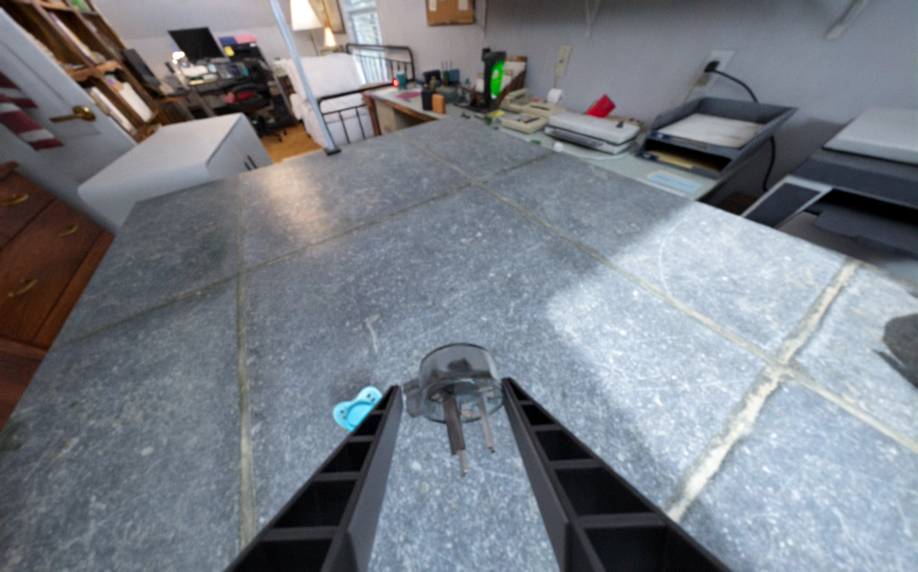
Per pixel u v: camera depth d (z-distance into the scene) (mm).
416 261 467
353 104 2516
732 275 391
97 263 1152
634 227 489
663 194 560
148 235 600
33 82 989
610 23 985
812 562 195
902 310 332
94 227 1233
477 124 995
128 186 744
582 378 302
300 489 58
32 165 1110
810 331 321
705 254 426
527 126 1045
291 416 296
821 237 541
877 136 490
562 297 386
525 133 1074
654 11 873
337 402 303
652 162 809
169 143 964
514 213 551
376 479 66
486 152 795
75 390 339
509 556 209
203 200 707
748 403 271
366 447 73
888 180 451
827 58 655
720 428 258
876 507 212
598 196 574
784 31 688
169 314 421
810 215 540
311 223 583
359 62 3287
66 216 1128
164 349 374
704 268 405
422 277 437
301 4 3300
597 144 866
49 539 237
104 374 352
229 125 1088
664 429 261
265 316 403
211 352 364
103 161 1215
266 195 700
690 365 303
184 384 334
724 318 342
